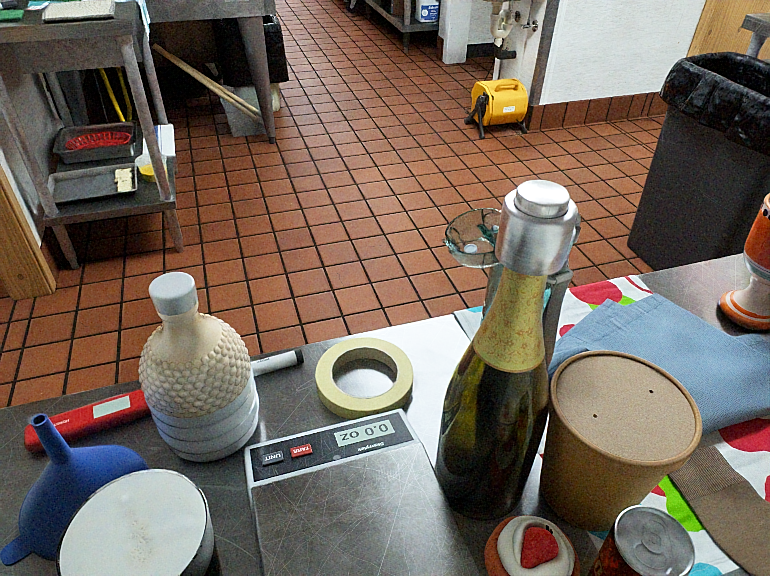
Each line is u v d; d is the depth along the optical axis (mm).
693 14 3144
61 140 2392
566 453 461
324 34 4711
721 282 803
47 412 606
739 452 581
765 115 1637
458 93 3722
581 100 3265
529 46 3107
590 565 490
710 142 1865
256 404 570
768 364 665
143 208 2107
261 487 488
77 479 481
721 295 780
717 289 790
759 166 1716
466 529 513
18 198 1931
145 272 2189
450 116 3423
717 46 3419
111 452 530
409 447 522
